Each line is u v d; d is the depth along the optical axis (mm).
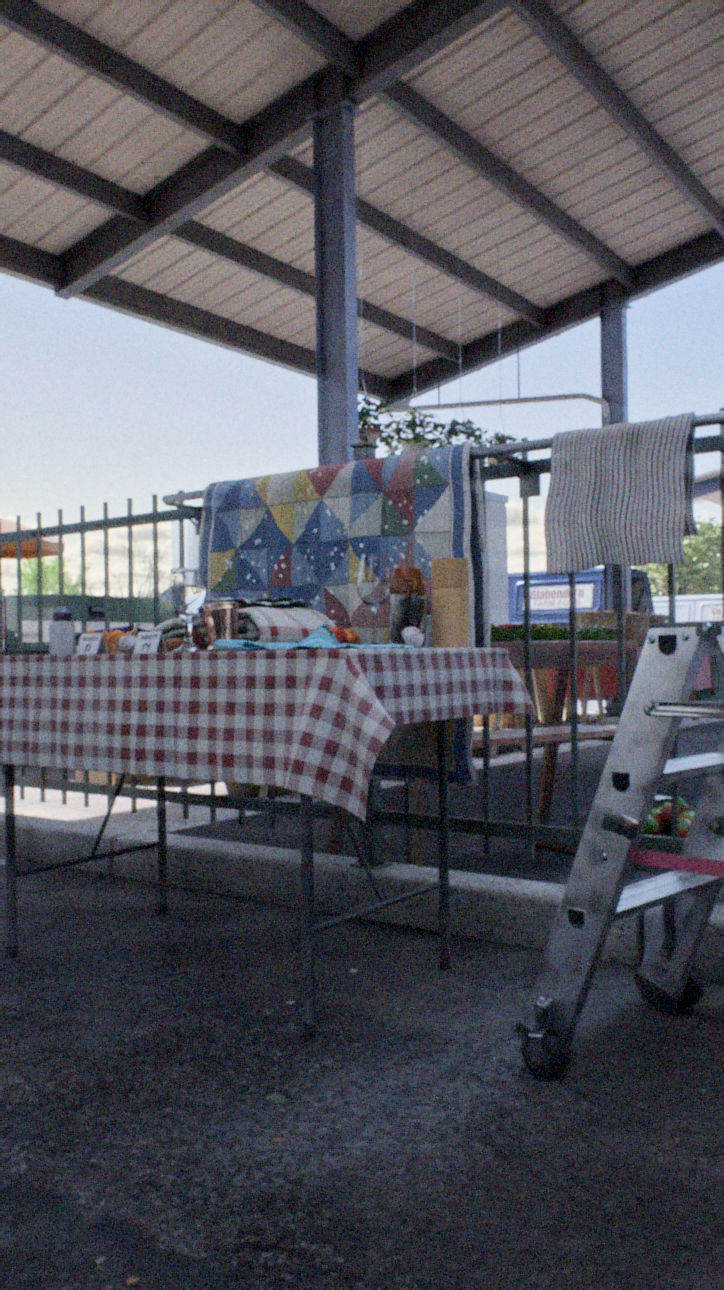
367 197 8937
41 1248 1258
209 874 3156
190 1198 1369
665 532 2202
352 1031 1968
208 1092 1702
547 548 2363
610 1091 1683
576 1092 1681
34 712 2326
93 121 7343
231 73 7114
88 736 2223
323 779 1802
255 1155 1484
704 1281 1172
